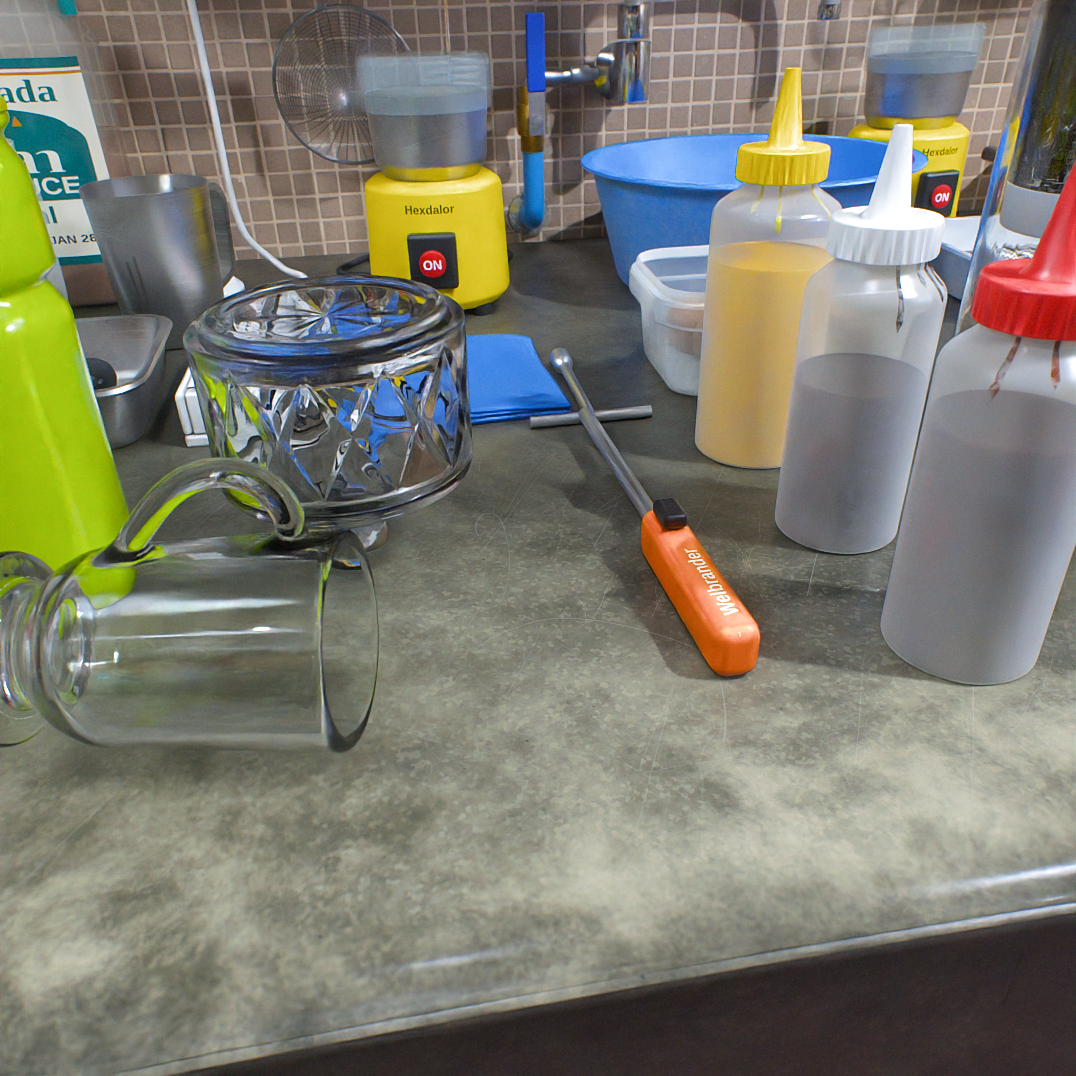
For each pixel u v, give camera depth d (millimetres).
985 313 303
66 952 267
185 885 285
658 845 293
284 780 322
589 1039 261
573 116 964
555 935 267
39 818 311
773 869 285
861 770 319
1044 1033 303
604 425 580
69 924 275
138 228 670
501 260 782
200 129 912
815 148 453
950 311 760
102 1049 242
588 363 679
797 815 303
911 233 368
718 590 372
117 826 307
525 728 342
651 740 334
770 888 279
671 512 412
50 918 277
